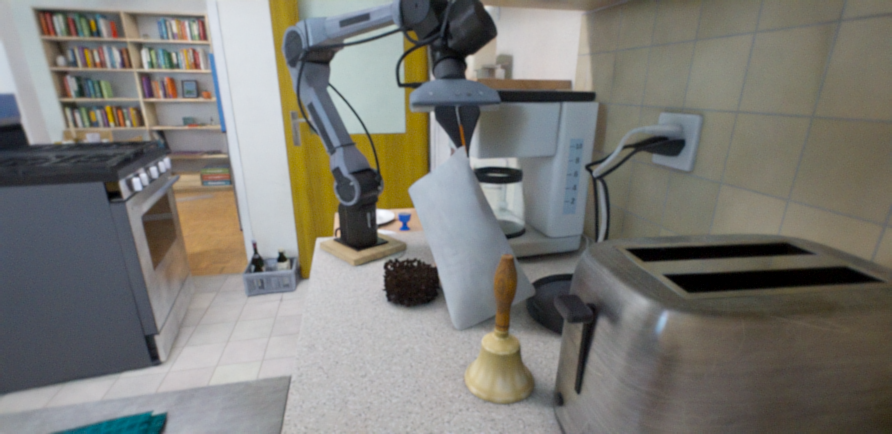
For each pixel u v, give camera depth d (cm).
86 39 431.6
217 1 230.3
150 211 195.8
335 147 80.3
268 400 45.6
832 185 46.4
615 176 84.4
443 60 63.0
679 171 67.9
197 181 500.5
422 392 47.0
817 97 47.3
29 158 168.2
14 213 155.3
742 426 29.1
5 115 192.2
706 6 60.8
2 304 162.7
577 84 95.9
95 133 345.3
